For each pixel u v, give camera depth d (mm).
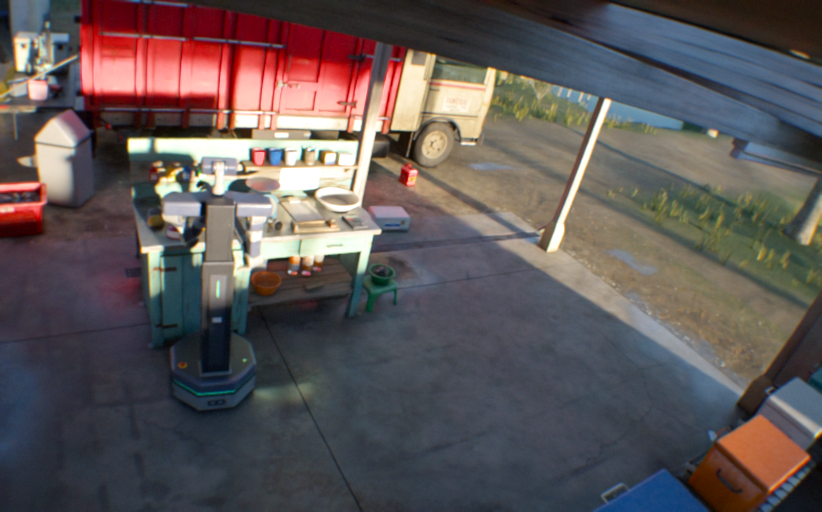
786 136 1689
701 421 3907
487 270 5293
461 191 7049
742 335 5285
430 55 6578
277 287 3803
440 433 3284
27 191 4174
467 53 854
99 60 4534
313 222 3581
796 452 2433
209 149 3392
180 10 4708
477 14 823
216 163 2504
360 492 2781
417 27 783
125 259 4099
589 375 4139
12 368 2885
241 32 5163
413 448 3132
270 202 2649
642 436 3632
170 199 2446
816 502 3328
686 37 994
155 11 4600
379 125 6669
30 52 5352
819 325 3633
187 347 3093
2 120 5891
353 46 5911
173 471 2615
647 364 4446
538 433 3461
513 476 3098
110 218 4568
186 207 2464
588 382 4058
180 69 5003
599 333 4720
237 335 3295
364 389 3479
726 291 6182
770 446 2440
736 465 2320
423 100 6899
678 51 1012
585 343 4529
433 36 806
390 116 6623
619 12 1119
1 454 2400
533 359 4170
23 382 2824
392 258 5082
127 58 4664
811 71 804
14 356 2966
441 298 4658
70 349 3144
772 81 863
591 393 3946
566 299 5133
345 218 3737
